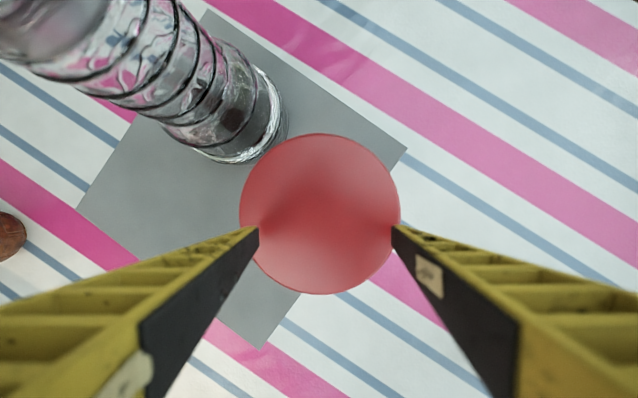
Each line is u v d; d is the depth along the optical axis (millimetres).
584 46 299
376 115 316
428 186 314
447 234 313
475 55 307
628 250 300
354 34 316
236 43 323
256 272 327
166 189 333
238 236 101
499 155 308
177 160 331
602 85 299
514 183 307
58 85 343
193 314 60
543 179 305
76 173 344
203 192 329
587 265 303
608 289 51
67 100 343
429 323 317
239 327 329
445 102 311
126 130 338
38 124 346
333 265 130
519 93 305
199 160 329
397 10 312
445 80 310
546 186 305
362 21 315
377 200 128
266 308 327
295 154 130
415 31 311
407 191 315
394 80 314
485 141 308
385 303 320
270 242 132
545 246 306
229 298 330
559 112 302
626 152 298
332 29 318
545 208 305
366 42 315
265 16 323
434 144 312
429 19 310
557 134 303
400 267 318
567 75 301
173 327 52
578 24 299
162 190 333
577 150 302
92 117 341
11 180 350
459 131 310
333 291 130
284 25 322
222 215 328
